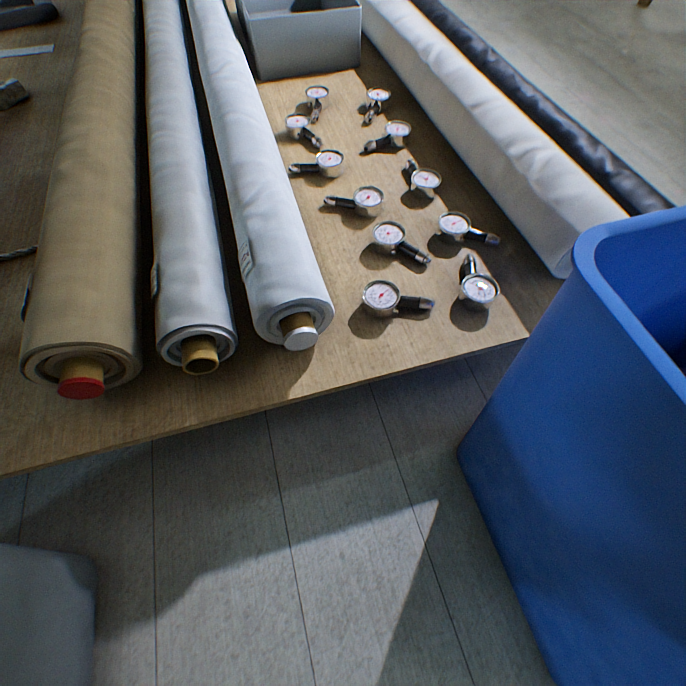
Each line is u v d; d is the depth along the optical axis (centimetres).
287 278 44.3
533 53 132.3
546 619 42.2
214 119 65.8
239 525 54.5
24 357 38.9
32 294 42.4
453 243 61.2
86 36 74.6
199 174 59.0
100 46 73.0
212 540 53.5
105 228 48.9
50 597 41.5
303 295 43.3
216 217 57.5
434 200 67.5
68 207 48.5
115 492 56.8
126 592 50.3
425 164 73.0
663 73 125.0
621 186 56.8
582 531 30.5
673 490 20.8
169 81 70.3
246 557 52.4
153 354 51.0
